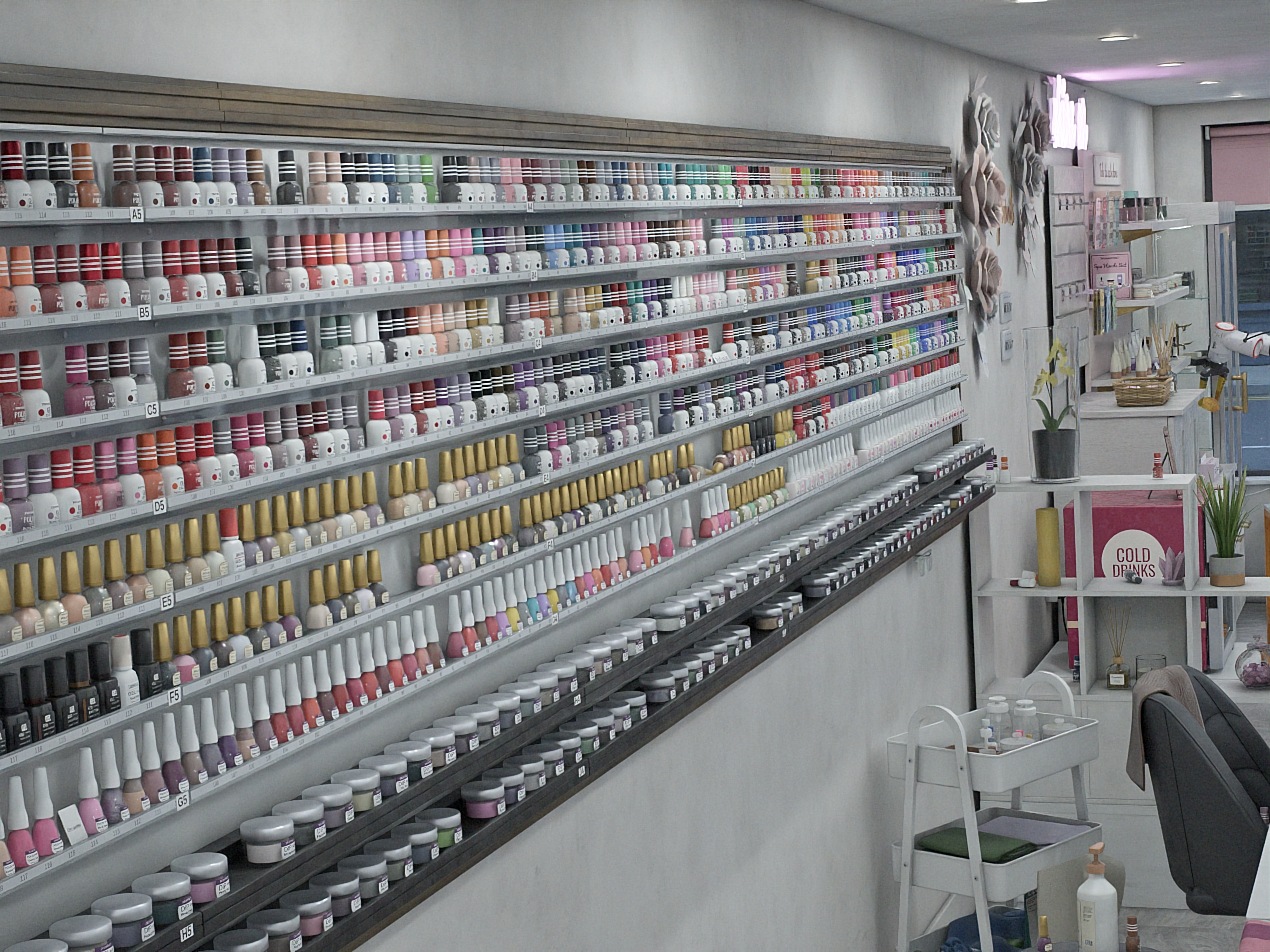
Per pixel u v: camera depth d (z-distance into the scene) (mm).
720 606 3703
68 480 2067
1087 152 8196
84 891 2135
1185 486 5919
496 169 3029
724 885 4056
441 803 2871
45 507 2028
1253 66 7805
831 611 4713
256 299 2365
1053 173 7474
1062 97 7753
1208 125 10535
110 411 2101
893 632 5340
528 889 3189
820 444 4708
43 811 2025
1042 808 6138
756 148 4232
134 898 2090
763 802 4297
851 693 4951
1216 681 6148
